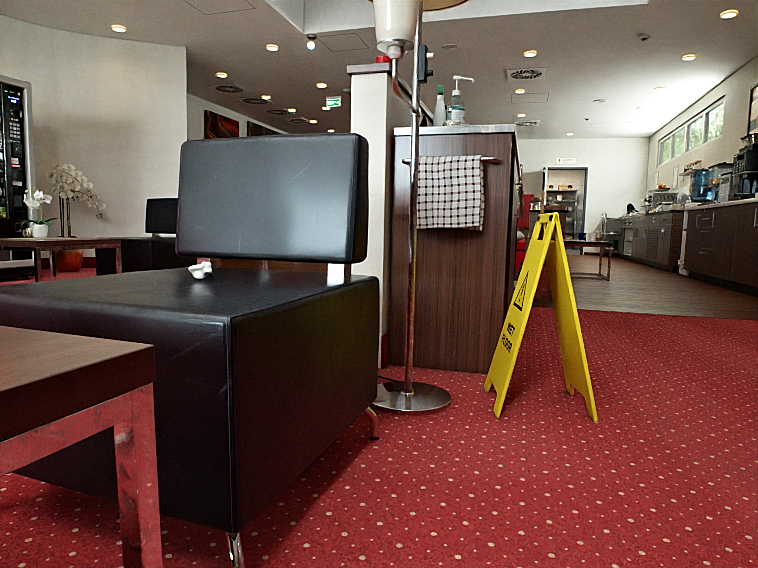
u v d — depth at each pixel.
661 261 7.369
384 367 1.933
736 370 1.975
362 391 1.149
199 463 0.693
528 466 1.144
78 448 0.767
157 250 3.746
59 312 0.749
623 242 10.393
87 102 5.689
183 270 1.255
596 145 11.383
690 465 1.152
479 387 1.718
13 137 4.334
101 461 0.754
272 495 0.773
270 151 1.196
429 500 0.993
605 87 7.366
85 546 0.815
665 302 3.923
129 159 5.955
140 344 0.437
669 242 7.000
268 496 0.761
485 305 1.849
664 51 5.794
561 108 8.739
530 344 2.381
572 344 1.495
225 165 1.237
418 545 0.848
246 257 1.221
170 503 0.718
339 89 7.878
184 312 0.679
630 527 0.905
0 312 0.796
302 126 10.891
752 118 5.808
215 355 0.663
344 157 1.136
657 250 7.629
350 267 1.227
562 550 0.838
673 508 0.968
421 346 1.938
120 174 5.937
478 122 10.102
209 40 5.816
